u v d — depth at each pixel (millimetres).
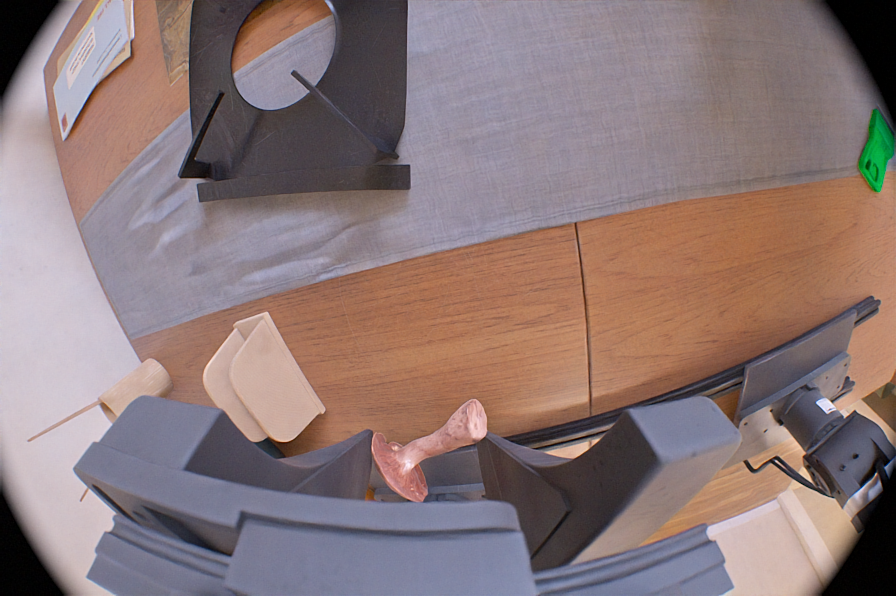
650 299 244
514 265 249
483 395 309
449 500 329
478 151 216
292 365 319
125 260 311
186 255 290
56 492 216
